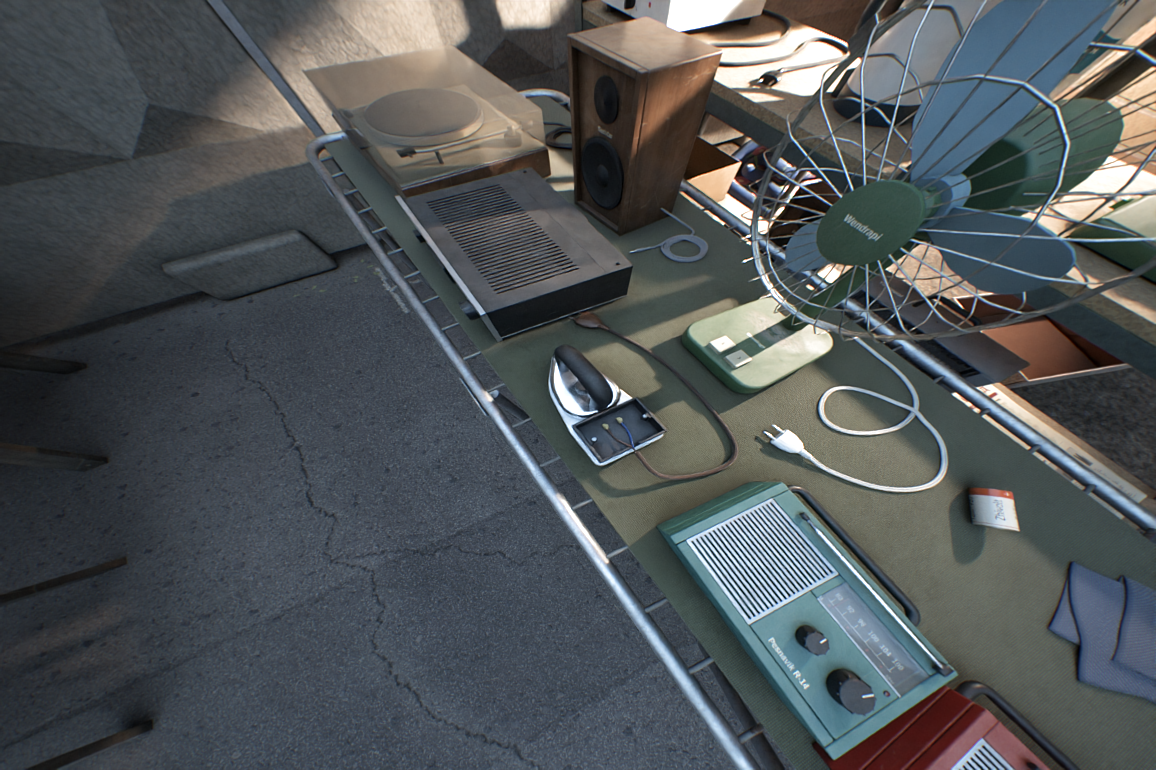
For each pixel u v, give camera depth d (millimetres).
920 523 378
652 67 342
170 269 854
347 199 603
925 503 387
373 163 577
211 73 611
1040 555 365
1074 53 149
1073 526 379
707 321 450
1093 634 330
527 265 424
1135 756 297
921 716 274
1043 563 362
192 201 768
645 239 564
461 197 508
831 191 626
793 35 599
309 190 850
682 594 344
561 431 417
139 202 729
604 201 542
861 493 391
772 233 750
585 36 370
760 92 513
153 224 775
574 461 401
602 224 578
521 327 457
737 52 568
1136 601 341
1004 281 210
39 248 727
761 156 1141
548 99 749
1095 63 389
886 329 495
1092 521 381
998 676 320
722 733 299
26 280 767
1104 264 367
